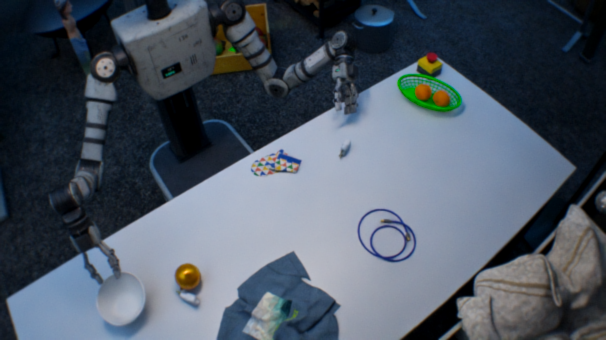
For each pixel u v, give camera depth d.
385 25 2.597
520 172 1.286
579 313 0.745
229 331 1.020
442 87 1.485
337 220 1.211
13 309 1.035
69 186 0.926
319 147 1.372
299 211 1.232
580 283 0.712
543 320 0.676
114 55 1.214
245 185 1.293
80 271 1.121
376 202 1.242
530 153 1.331
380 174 1.301
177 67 1.345
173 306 1.064
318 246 1.163
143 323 1.033
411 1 3.030
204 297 1.080
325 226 1.200
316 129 1.419
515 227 1.168
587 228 0.778
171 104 1.680
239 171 1.325
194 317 1.046
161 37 1.235
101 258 1.148
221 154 1.947
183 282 1.048
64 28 2.389
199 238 1.187
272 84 1.549
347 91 1.406
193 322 1.037
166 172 1.895
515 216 1.190
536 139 1.367
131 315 1.035
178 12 1.260
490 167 1.302
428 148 1.357
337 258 1.140
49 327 1.010
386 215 1.214
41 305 1.049
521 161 1.312
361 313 1.043
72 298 1.069
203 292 1.088
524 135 1.379
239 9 1.371
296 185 1.287
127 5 1.308
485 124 1.413
